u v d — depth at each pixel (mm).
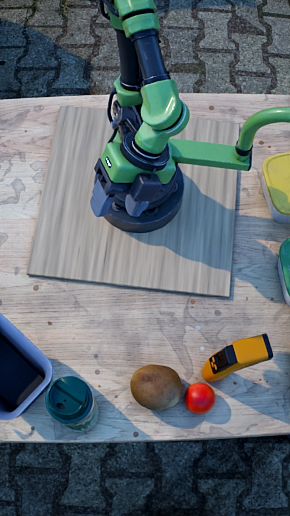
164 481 1801
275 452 1830
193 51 2351
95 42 2366
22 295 1197
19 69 2321
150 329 1175
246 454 1826
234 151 1131
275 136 1323
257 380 1141
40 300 1194
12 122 1334
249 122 1014
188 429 1110
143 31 766
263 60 2340
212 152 1130
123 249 1219
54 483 1797
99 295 1198
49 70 2317
